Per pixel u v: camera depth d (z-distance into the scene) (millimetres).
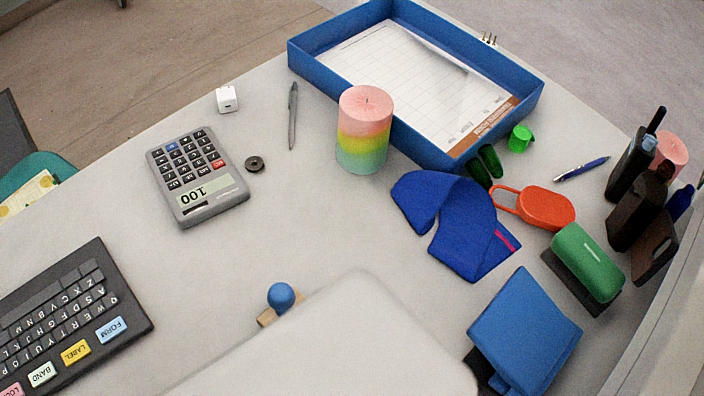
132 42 2070
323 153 670
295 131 695
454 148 664
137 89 1866
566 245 513
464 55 788
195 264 569
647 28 2235
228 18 2149
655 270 435
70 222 605
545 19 2187
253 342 96
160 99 1824
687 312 282
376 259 571
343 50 797
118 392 471
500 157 663
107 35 2121
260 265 568
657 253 556
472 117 701
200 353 502
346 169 649
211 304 538
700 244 344
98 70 1958
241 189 610
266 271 563
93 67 1974
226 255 577
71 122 1768
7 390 440
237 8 2200
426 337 95
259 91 748
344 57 785
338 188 634
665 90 1892
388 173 648
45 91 1895
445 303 534
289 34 2056
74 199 628
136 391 473
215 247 583
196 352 503
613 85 1889
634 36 2164
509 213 605
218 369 92
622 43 2108
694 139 1695
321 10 2173
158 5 2257
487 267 557
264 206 619
